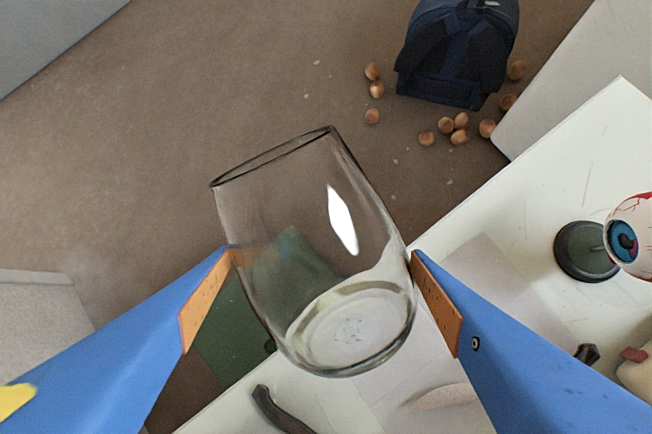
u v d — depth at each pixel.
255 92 1.369
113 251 1.293
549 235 0.419
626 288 0.396
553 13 1.286
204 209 1.285
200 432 0.419
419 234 1.169
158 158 1.357
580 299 0.399
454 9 0.866
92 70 1.493
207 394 1.139
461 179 1.192
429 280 0.142
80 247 1.314
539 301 0.404
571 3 1.286
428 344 0.408
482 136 1.216
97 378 0.080
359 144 1.267
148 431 1.136
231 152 1.323
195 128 1.366
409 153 1.236
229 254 0.170
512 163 0.446
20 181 1.413
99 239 1.312
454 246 0.430
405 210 1.193
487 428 0.382
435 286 0.135
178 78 1.429
